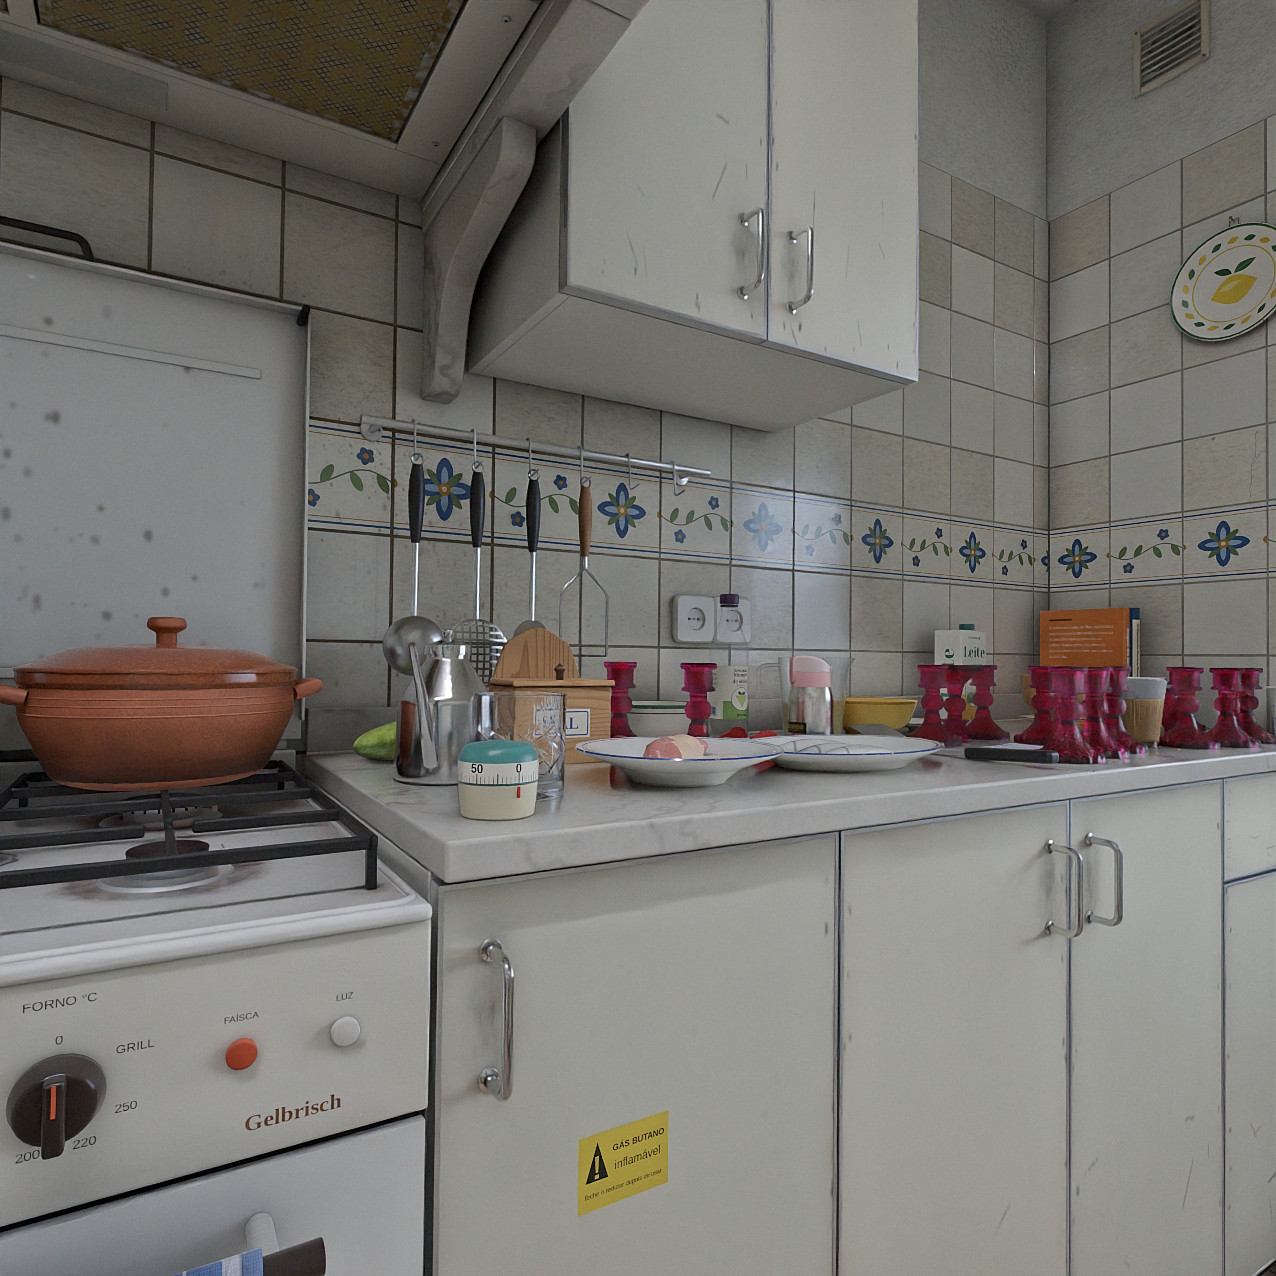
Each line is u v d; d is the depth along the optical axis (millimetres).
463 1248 593
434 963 591
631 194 965
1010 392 1882
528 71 846
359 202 1130
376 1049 549
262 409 1036
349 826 653
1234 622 1615
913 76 1224
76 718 723
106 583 945
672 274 994
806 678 1178
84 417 939
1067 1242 976
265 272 1067
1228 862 1194
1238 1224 1197
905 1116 835
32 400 914
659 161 986
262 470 1034
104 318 951
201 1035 495
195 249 1025
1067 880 985
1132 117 1811
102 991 470
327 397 1105
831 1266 780
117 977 473
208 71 920
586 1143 645
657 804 727
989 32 1869
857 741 1136
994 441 1851
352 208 1126
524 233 1023
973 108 1836
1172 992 1109
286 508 1048
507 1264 611
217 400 1010
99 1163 468
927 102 1756
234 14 837
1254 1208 1223
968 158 1825
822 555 1572
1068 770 989
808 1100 767
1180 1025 1119
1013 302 1892
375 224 1141
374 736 990
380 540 1139
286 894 584
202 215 1030
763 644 1494
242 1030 507
